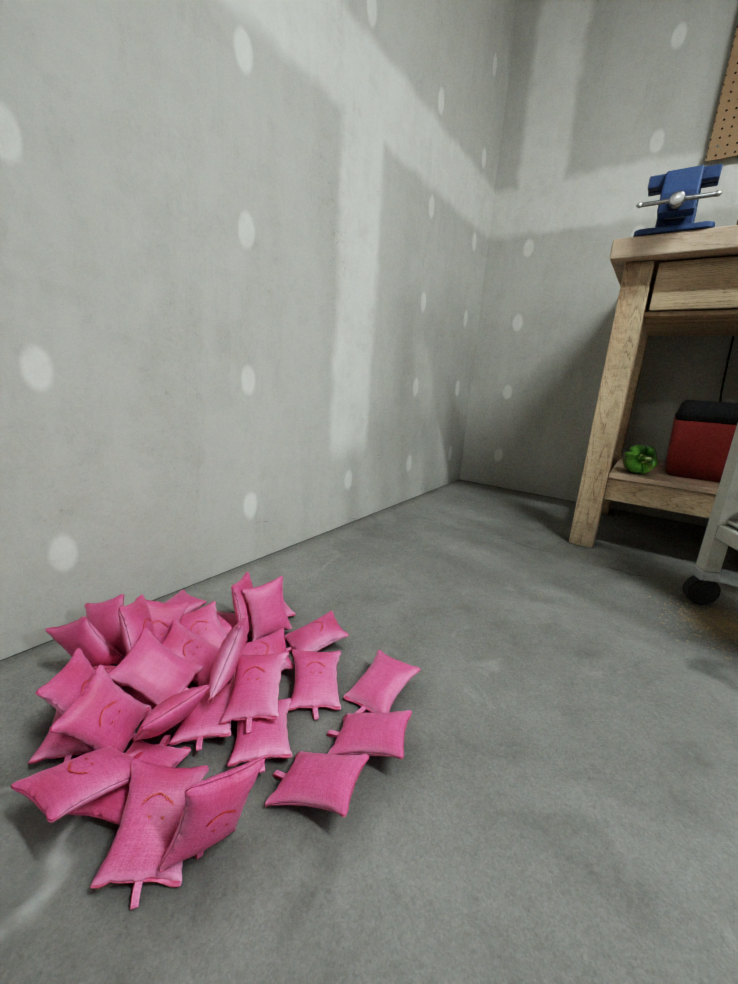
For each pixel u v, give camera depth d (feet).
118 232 2.269
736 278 3.397
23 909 1.221
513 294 6.162
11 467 2.092
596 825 1.562
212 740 1.818
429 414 5.766
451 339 5.859
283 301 3.290
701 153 4.761
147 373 2.545
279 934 1.202
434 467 6.254
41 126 1.930
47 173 1.980
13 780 1.592
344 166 3.534
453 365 6.083
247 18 2.610
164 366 2.621
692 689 2.330
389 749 1.676
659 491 3.996
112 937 1.174
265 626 2.424
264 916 1.240
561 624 2.899
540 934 1.239
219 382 2.966
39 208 1.982
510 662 2.462
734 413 3.863
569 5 5.186
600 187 5.344
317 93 3.158
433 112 4.425
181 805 1.403
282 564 3.545
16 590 2.215
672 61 4.758
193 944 1.170
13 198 1.901
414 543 4.193
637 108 5.002
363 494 4.800
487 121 5.443
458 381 6.341
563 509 5.748
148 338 2.508
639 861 1.450
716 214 4.783
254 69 2.714
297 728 1.908
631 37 4.916
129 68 2.162
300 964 1.144
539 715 2.074
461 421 6.753
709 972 1.180
